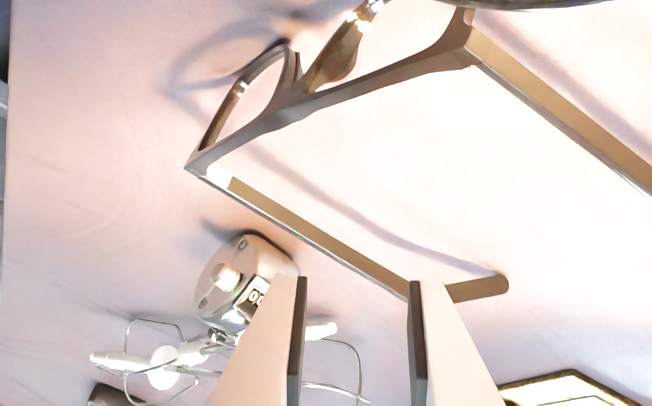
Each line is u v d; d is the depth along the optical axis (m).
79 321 0.699
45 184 0.496
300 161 0.383
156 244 0.515
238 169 0.407
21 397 1.043
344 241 0.432
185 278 0.544
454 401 0.167
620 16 0.256
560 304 0.412
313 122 0.354
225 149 0.309
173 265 0.533
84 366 0.816
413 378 0.187
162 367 0.592
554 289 0.402
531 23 0.270
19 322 0.763
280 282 0.204
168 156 0.420
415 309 0.198
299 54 0.307
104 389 0.841
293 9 0.301
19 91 0.415
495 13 0.271
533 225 0.363
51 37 0.367
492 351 0.482
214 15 0.318
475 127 0.322
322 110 0.345
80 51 0.369
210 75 0.351
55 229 0.549
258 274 0.434
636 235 0.345
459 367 0.176
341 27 0.280
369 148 0.357
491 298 0.430
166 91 0.372
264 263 0.438
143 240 0.516
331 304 0.502
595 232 0.352
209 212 0.455
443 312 0.194
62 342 0.770
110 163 0.447
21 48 0.382
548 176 0.332
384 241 0.418
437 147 0.340
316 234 0.360
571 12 0.261
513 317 0.439
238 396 0.166
